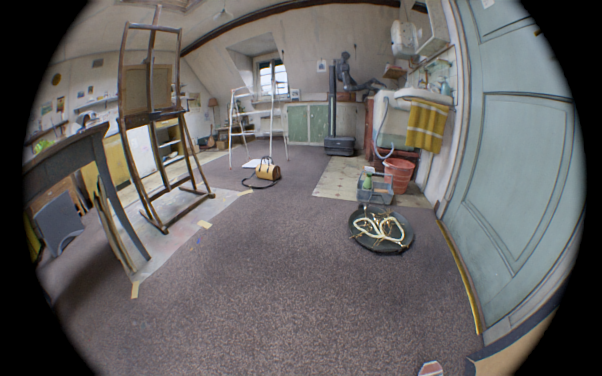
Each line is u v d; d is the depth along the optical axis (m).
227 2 1.070
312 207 1.089
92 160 0.259
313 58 2.268
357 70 2.297
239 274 0.599
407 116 1.203
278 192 1.296
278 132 3.521
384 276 0.565
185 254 0.657
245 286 0.547
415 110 0.760
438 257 0.584
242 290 0.528
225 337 0.335
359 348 0.310
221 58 2.365
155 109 0.776
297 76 2.702
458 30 0.328
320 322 0.417
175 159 2.371
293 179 1.530
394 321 0.372
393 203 1.082
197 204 1.119
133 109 0.614
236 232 0.854
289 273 0.620
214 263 0.638
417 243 0.704
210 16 1.277
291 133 2.969
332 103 2.004
